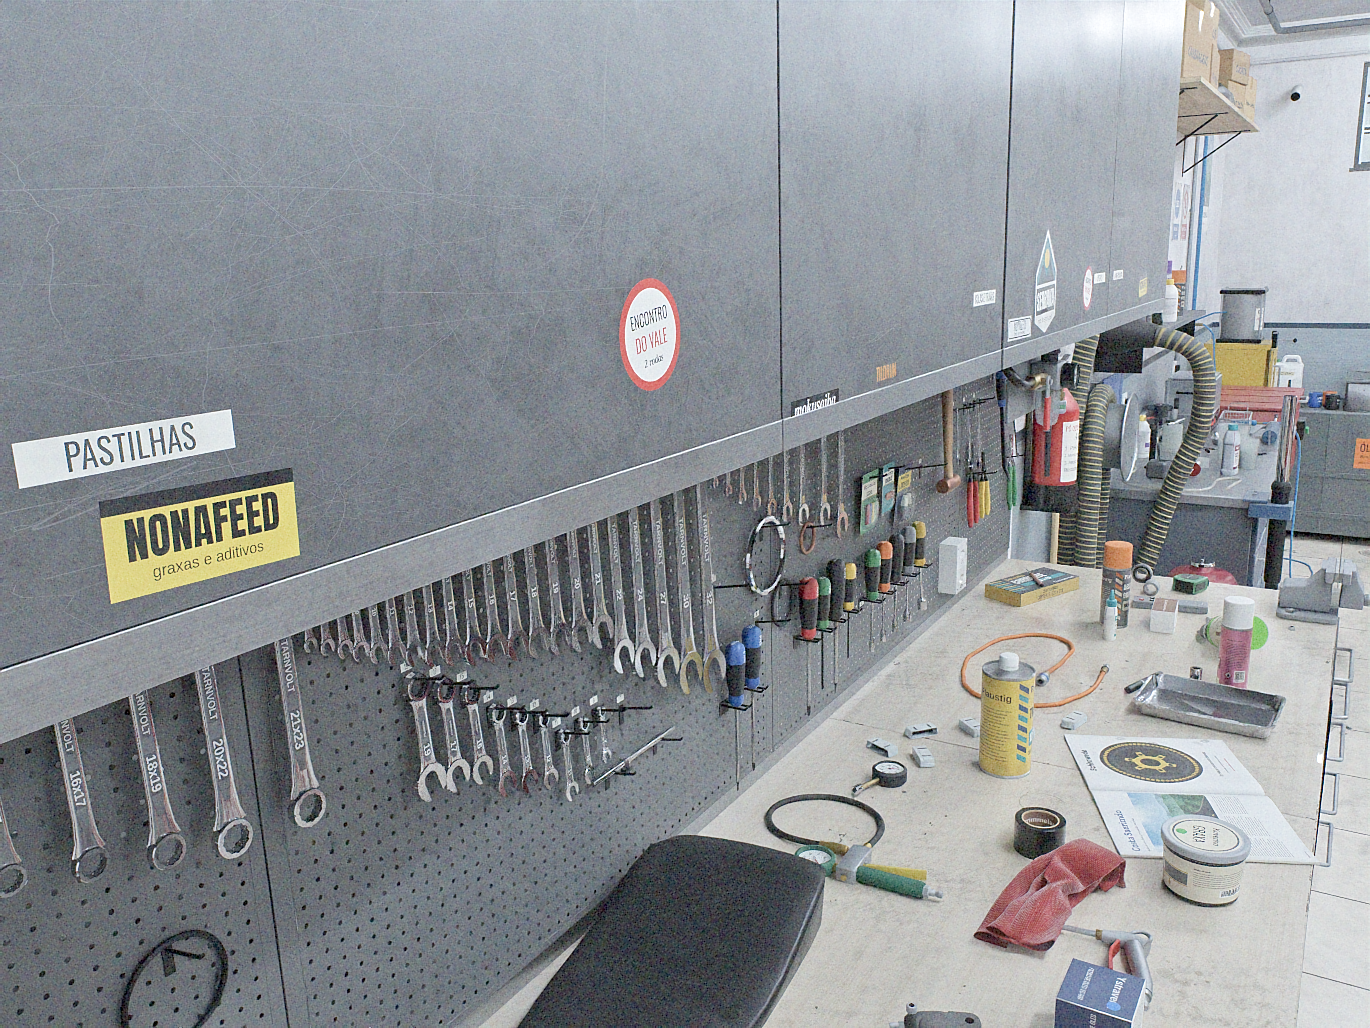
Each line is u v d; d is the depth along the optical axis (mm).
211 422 503
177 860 902
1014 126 1538
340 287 559
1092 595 2838
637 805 1567
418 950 1205
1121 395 4223
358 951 1128
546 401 710
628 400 789
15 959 825
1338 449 6245
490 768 1246
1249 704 2140
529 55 663
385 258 582
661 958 1340
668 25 786
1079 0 1781
